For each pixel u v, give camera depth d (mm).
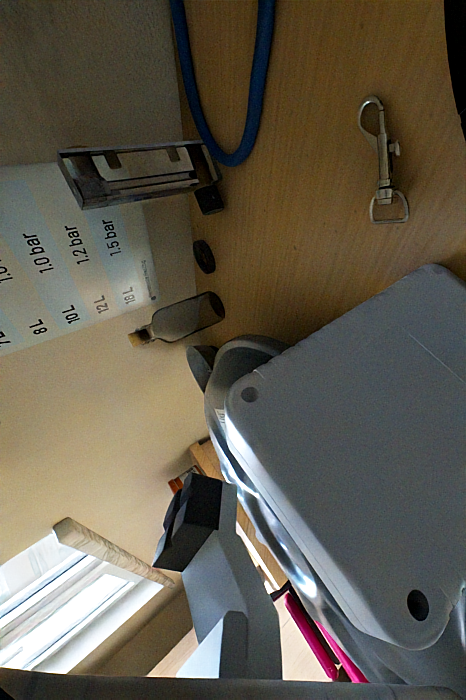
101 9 213
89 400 438
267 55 178
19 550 569
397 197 154
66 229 278
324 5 148
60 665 1539
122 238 316
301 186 205
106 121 251
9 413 367
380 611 69
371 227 178
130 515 800
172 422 633
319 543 76
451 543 79
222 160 243
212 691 52
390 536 77
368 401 99
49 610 1120
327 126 172
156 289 385
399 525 79
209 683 53
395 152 144
